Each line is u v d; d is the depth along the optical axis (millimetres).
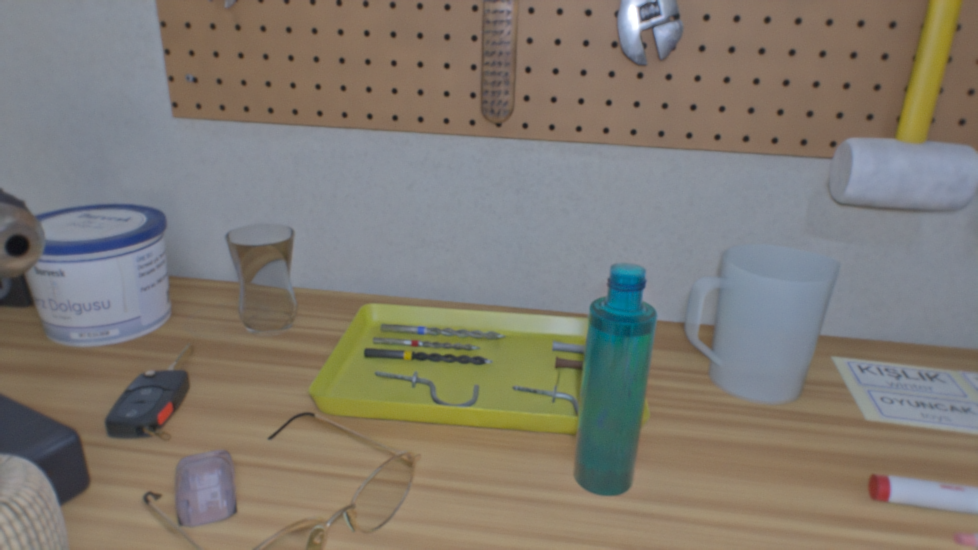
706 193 658
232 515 416
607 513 429
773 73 588
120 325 606
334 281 753
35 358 581
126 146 725
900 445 508
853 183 559
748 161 641
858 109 590
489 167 679
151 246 611
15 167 754
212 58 652
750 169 644
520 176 678
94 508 417
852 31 567
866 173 554
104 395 532
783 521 428
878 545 412
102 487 435
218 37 644
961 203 557
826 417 540
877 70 576
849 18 564
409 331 637
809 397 567
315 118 661
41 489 339
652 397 559
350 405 505
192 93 668
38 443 399
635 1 558
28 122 731
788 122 602
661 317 714
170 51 655
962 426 531
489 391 553
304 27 629
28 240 310
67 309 584
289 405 529
